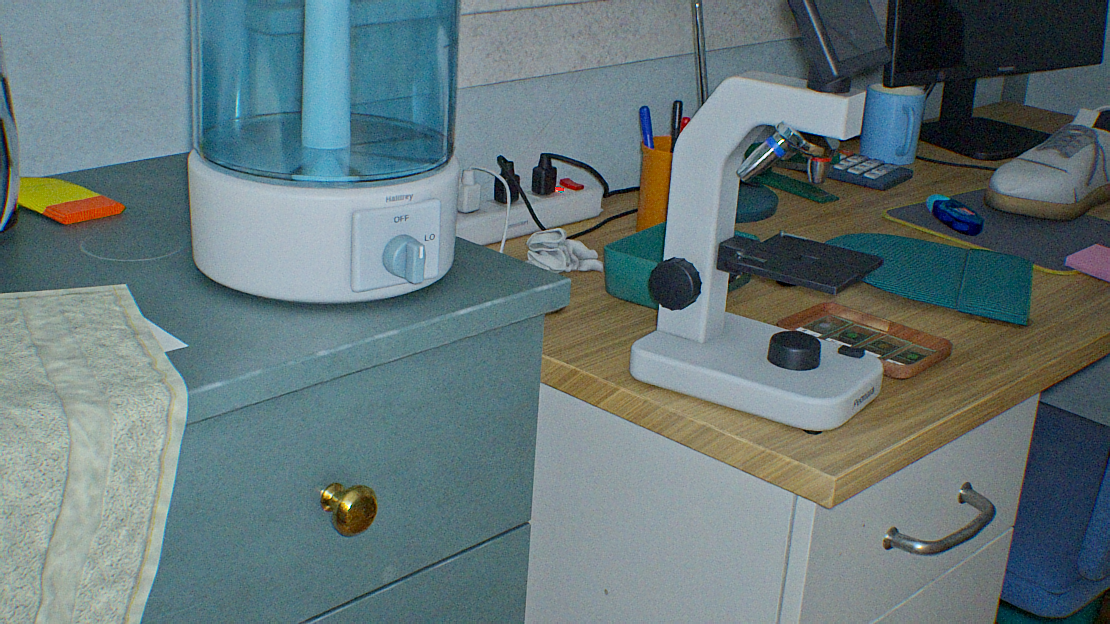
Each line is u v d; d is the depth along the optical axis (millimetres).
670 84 1846
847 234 1628
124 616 824
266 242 967
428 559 1066
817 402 1173
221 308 974
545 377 1309
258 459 920
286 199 953
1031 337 1425
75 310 942
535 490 1365
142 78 1297
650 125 1614
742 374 1209
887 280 1499
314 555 980
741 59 1940
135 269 1032
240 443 905
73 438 791
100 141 1285
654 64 1811
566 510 1342
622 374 1275
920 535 1312
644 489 1269
